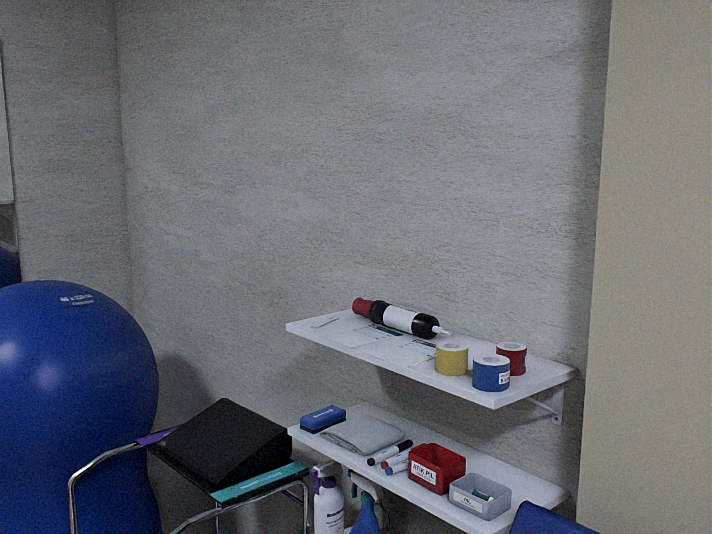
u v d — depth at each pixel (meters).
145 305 2.955
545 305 1.524
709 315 1.151
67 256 2.844
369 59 1.812
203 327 2.622
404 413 1.891
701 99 1.116
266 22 2.104
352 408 1.949
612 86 1.219
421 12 1.667
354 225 1.938
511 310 1.591
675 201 1.167
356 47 1.841
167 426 2.955
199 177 2.501
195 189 2.533
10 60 2.606
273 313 2.278
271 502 2.438
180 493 2.949
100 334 2.207
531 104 1.483
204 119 2.427
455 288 1.703
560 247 1.478
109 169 2.895
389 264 1.858
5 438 2.049
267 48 2.117
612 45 1.210
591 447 1.344
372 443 1.707
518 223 1.546
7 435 2.048
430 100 1.682
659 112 1.167
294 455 2.298
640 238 1.219
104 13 2.788
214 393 2.628
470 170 1.623
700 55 1.108
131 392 2.237
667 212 1.179
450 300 1.719
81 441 2.125
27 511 2.119
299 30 1.998
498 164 1.564
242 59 2.218
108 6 2.793
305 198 2.079
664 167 1.173
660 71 1.157
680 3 1.120
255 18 2.140
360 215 1.915
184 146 2.549
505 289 1.595
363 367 1.989
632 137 1.206
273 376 2.326
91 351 2.160
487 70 1.552
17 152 2.669
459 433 1.756
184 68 2.478
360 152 1.882
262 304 2.317
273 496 2.423
